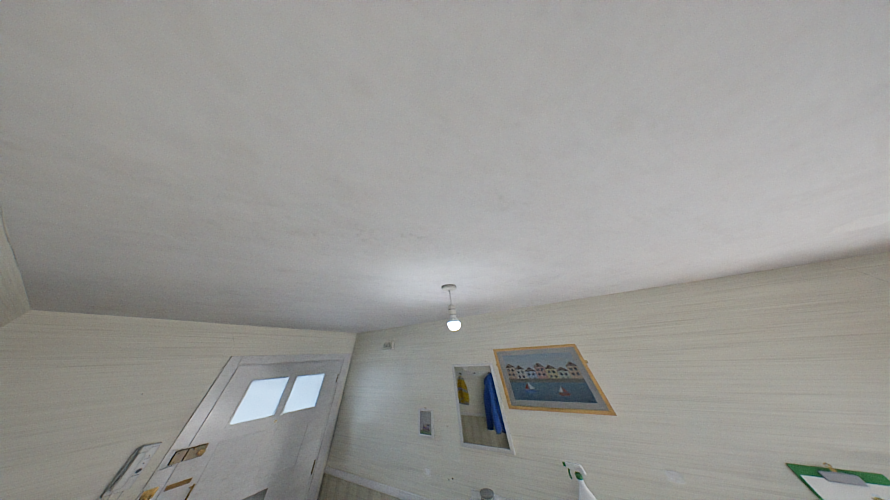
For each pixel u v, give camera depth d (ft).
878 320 2.756
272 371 5.542
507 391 4.404
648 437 3.124
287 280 2.802
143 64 0.771
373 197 1.465
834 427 2.477
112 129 0.969
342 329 7.244
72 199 1.334
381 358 6.844
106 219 1.521
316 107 0.932
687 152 1.262
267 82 0.840
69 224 1.549
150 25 0.686
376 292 3.517
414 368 5.961
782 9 0.732
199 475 3.903
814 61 0.876
